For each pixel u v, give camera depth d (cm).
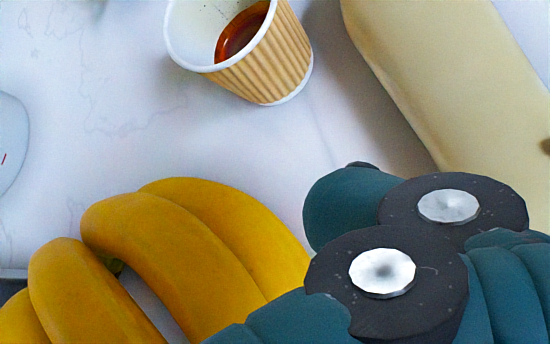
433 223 6.4
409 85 18.0
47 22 37.9
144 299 27.3
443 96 16.9
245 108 27.0
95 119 32.7
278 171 25.1
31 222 33.5
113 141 31.4
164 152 29.1
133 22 33.1
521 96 15.9
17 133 36.5
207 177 27.2
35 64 37.4
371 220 7.2
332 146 23.9
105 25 34.4
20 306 21.2
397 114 22.7
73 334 17.2
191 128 28.5
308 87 25.3
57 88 35.4
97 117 32.6
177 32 22.9
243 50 19.7
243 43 25.6
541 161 14.9
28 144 35.6
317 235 8.1
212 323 17.2
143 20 32.6
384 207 7.0
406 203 7.0
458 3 17.3
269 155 25.5
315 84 25.2
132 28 33.0
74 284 18.5
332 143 24.0
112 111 32.1
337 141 23.9
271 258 20.6
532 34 20.7
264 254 20.7
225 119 27.5
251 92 23.7
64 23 36.8
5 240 34.4
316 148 24.3
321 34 25.7
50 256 20.3
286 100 25.6
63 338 17.3
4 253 34.1
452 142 16.8
